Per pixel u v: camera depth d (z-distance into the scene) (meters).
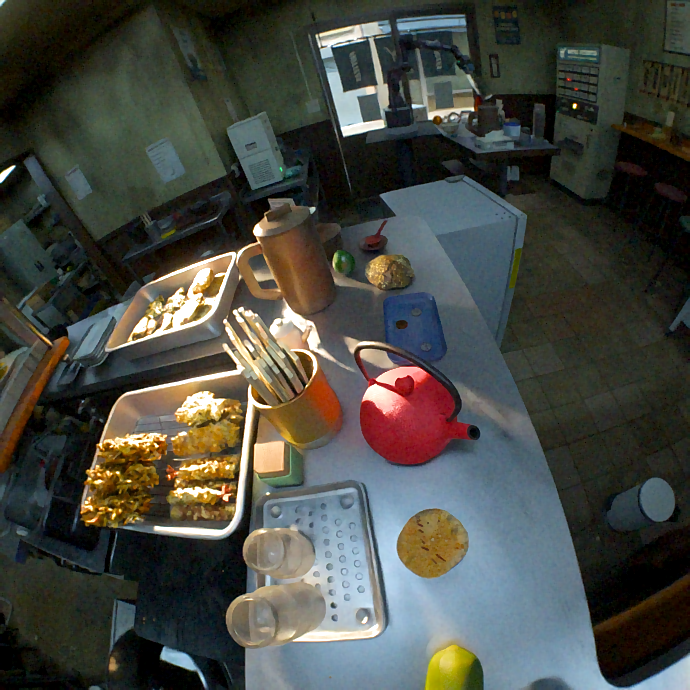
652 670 0.111
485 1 1.508
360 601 0.281
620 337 1.330
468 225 0.912
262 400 0.410
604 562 0.739
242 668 0.410
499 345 1.428
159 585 0.366
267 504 0.390
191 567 0.383
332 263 0.754
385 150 2.841
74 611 1.004
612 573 0.696
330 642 0.243
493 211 0.941
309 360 0.408
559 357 1.396
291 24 1.784
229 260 0.800
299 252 0.527
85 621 0.965
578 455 1.057
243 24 1.732
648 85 1.069
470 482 0.348
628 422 1.045
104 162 1.528
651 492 0.646
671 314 1.277
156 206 1.867
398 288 0.627
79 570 0.652
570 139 2.061
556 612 0.210
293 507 0.380
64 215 1.723
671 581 0.456
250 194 1.970
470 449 0.376
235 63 2.020
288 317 0.657
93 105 1.210
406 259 0.658
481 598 0.252
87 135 1.349
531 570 0.253
